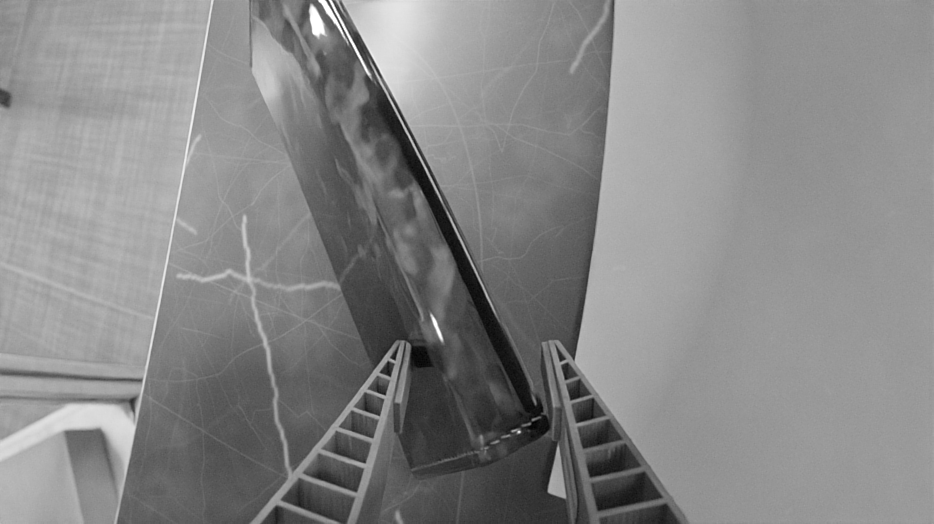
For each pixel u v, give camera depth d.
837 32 0.130
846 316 0.111
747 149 0.144
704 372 0.136
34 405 1.195
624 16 0.182
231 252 0.259
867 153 0.116
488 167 0.203
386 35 0.244
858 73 0.123
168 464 0.245
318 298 0.230
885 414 0.095
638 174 0.166
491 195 0.200
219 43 0.297
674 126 0.162
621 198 0.168
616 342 0.157
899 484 0.086
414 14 0.239
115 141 1.278
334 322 0.223
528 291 0.182
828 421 0.107
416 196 0.153
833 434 0.105
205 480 0.233
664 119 0.165
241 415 0.233
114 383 0.871
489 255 0.194
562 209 0.183
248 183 0.264
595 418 0.107
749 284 0.134
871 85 0.119
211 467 0.233
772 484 0.113
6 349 1.287
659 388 0.144
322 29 0.187
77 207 1.287
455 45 0.224
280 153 0.259
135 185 1.212
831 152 0.125
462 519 0.172
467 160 0.209
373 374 0.148
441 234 0.146
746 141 0.145
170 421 0.251
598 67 0.187
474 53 0.219
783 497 0.110
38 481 0.841
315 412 0.216
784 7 0.144
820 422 0.108
